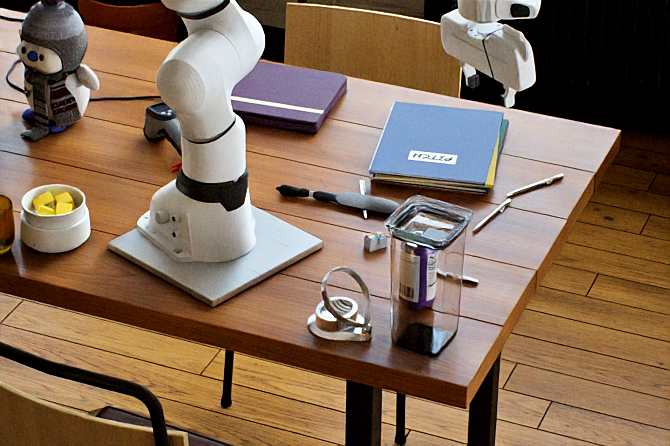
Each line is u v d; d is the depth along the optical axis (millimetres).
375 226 3517
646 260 4910
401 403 4198
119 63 4086
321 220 3533
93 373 2909
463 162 3665
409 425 4294
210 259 3373
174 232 3388
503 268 3398
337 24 4321
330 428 4282
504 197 3614
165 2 3208
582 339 4597
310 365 3192
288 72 3996
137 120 3863
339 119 3878
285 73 3992
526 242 3475
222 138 3281
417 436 4260
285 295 3314
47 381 4423
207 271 3350
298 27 4335
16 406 3048
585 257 4919
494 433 4171
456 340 3201
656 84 5444
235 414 4322
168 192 3405
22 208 3427
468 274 3379
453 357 3159
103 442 2993
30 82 3791
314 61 4361
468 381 3101
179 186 3364
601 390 4418
